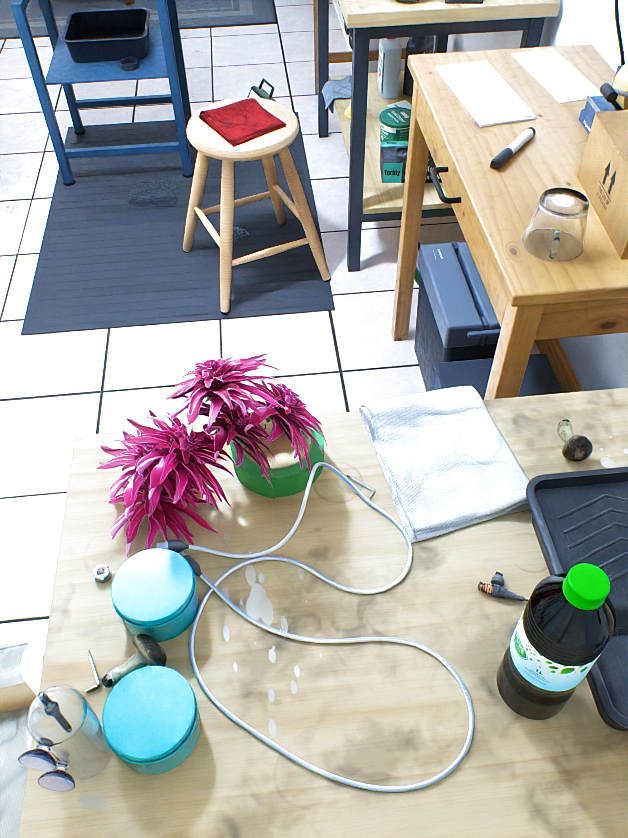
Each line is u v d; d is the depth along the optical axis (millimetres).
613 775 624
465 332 1606
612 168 1065
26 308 2163
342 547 774
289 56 3259
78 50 2379
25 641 1483
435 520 786
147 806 614
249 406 693
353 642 705
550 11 1713
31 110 2963
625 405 898
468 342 1630
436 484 818
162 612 677
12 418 1882
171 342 2060
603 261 1050
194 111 2939
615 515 752
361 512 802
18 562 1607
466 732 649
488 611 724
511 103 1350
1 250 2351
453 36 2606
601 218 1110
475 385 1586
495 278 1123
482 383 1590
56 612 730
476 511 792
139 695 627
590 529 744
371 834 598
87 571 759
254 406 692
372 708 664
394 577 750
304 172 2624
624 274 1031
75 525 796
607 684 672
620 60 1480
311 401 1906
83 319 2123
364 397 1913
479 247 1189
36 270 2275
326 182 2586
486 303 1643
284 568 758
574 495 765
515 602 730
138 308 2151
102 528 793
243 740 647
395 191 2150
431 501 802
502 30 1762
